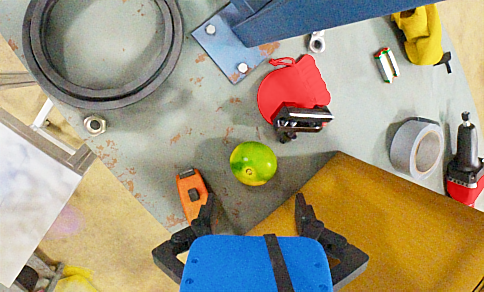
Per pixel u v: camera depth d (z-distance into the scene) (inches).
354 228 8.23
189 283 4.82
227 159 13.08
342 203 9.88
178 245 6.89
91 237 45.53
